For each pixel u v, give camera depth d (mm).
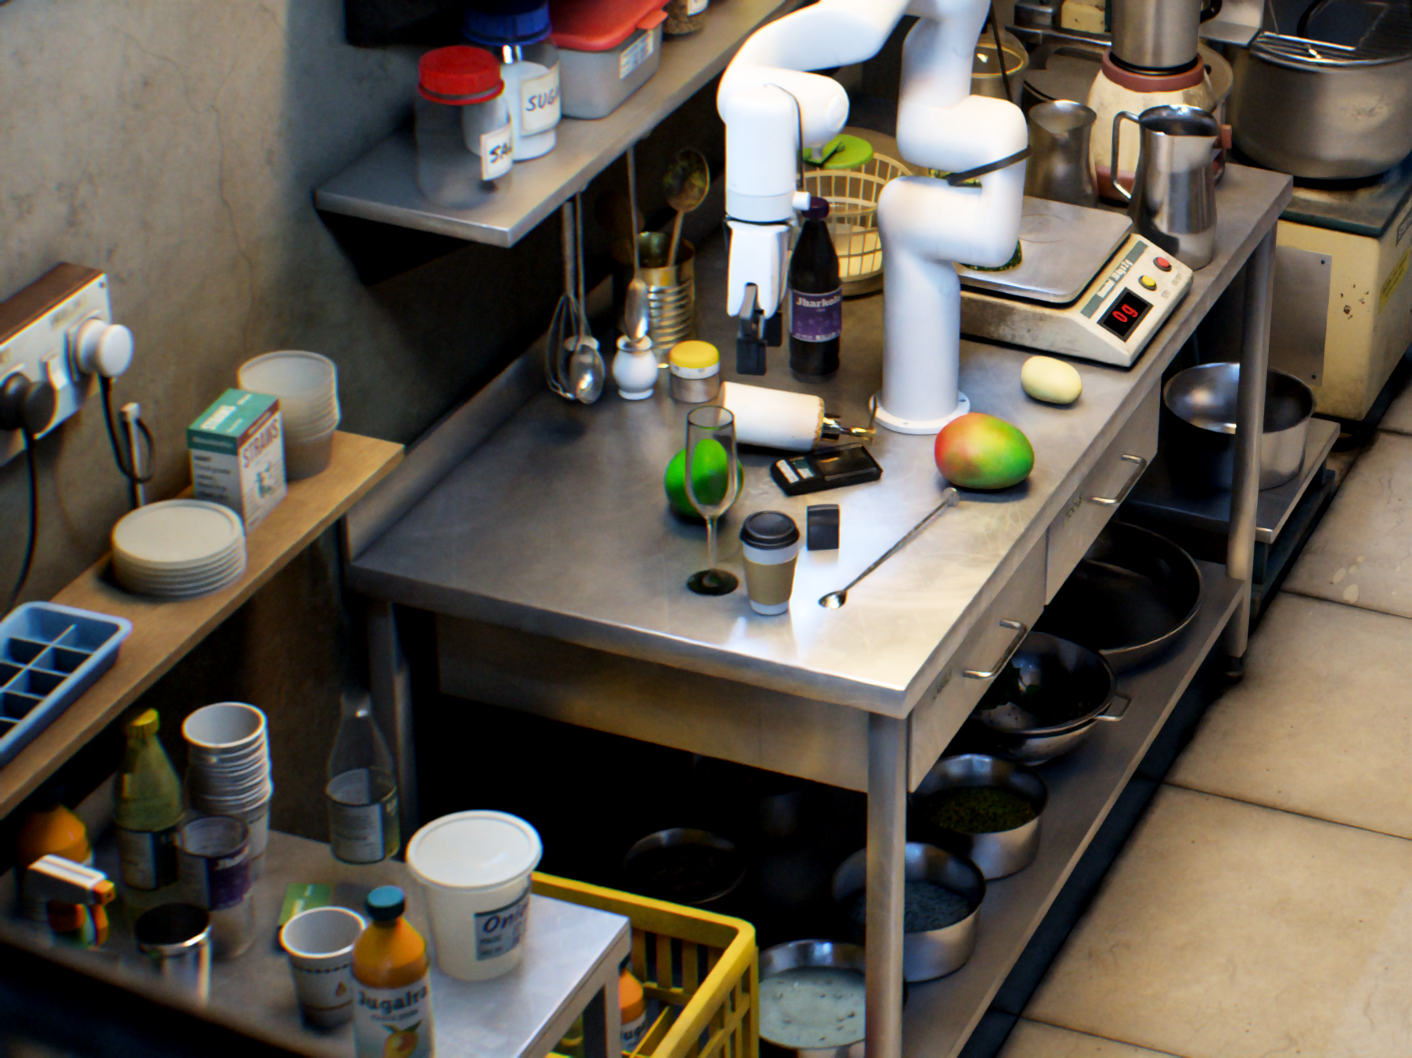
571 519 4142
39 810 3333
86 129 3371
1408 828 5213
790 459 4267
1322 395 6142
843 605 4020
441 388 4190
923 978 4490
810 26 3957
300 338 3844
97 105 3381
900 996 4131
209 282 3640
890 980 4091
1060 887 4733
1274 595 5766
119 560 3461
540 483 4209
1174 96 4940
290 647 3958
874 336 4604
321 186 3811
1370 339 6075
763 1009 4318
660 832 4620
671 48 4211
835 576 4074
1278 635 5656
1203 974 4869
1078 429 4425
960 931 4487
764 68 3888
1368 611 5742
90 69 3358
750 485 4242
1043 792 4744
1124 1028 4753
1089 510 4477
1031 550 4265
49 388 3243
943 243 4264
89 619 3357
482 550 4066
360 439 3764
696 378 4391
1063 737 4862
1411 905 5045
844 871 4559
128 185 3460
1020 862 4710
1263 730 5413
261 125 3679
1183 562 5347
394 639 4077
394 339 4053
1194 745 5362
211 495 3559
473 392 4247
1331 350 6097
